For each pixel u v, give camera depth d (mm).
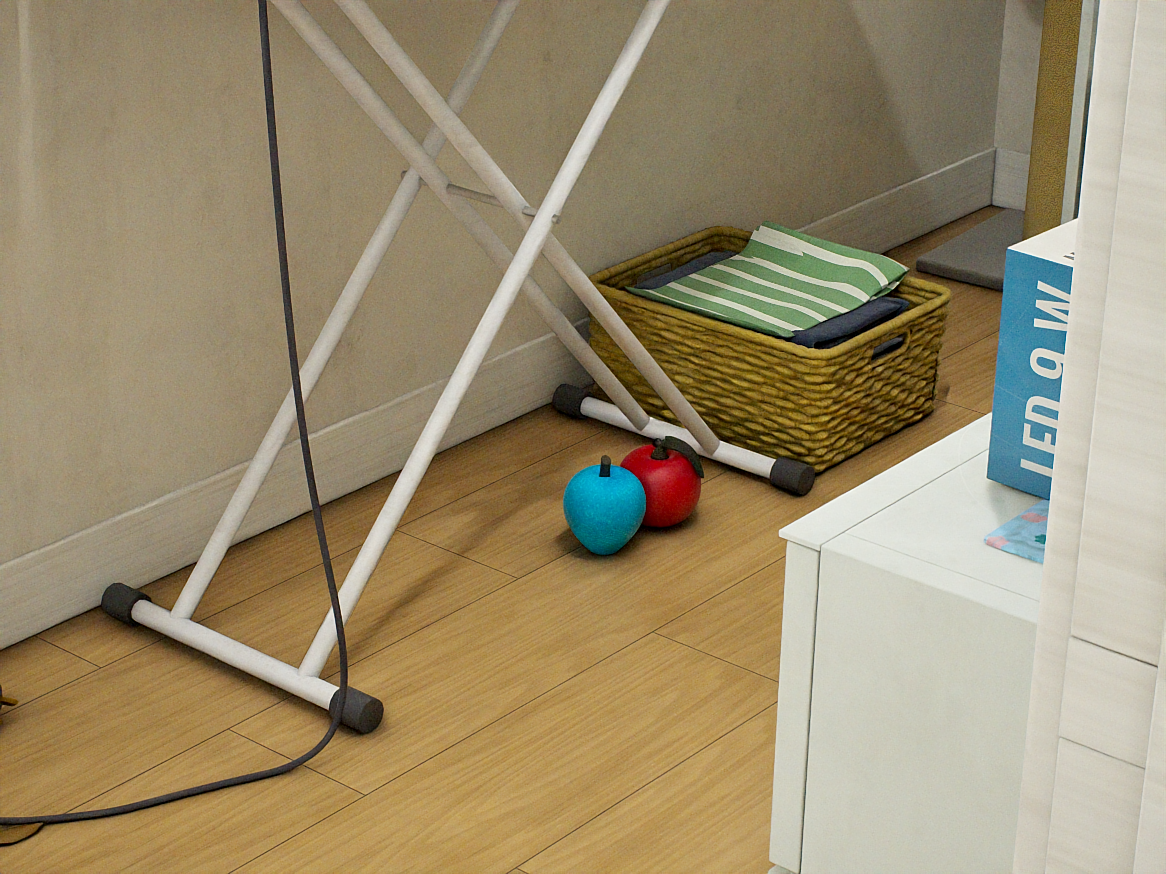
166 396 2869
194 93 2778
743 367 3213
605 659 2778
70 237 2698
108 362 2787
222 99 2812
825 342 3225
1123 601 628
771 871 1256
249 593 2900
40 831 2451
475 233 2926
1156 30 576
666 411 3329
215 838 2446
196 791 2512
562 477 3196
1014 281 1191
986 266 3849
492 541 3031
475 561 2983
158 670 2737
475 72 2907
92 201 2708
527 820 2485
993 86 4096
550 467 3222
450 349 3229
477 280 3233
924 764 1172
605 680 2736
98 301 2752
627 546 3026
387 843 2444
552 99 3251
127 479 2857
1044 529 1187
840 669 1187
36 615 2794
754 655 2792
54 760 2568
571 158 2784
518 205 2787
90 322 2752
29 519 2760
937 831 1179
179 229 2815
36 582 2781
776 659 2785
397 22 2993
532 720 2657
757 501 3144
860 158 3849
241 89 2830
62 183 2670
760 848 2449
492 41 2915
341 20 2921
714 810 2508
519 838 2456
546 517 3092
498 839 2454
